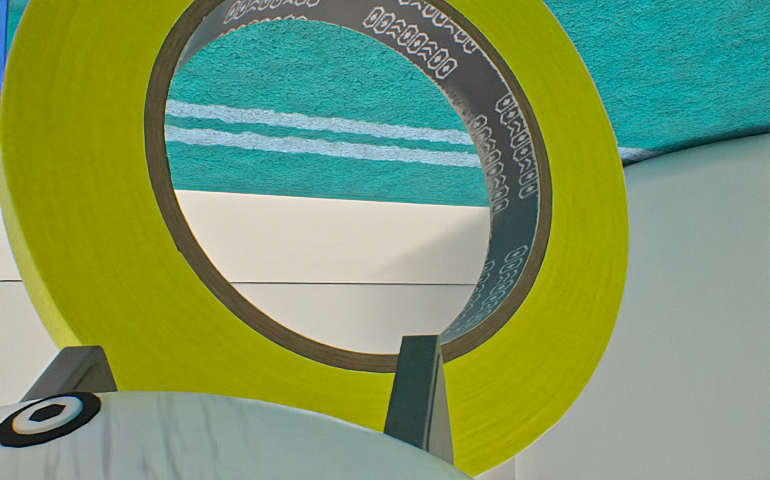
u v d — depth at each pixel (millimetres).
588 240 171
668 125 328
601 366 342
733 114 323
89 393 64
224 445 58
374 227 440
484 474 570
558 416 155
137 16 140
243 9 161
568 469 348
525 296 160
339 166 335
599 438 336
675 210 335
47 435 58
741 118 328
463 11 174
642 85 288
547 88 178
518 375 154
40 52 131
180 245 132
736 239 322
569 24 242
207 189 345
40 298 128
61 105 130
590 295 167
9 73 128
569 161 175
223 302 133
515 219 175
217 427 60
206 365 128
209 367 129
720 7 241
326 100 275
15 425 60
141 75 137
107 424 60
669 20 245
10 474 55
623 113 311
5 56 236
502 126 179
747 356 308
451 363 148
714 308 318
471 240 487
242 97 267
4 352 460
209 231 418
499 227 180
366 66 255
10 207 125
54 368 94
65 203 126
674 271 329
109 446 57
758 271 315
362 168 340
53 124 128
